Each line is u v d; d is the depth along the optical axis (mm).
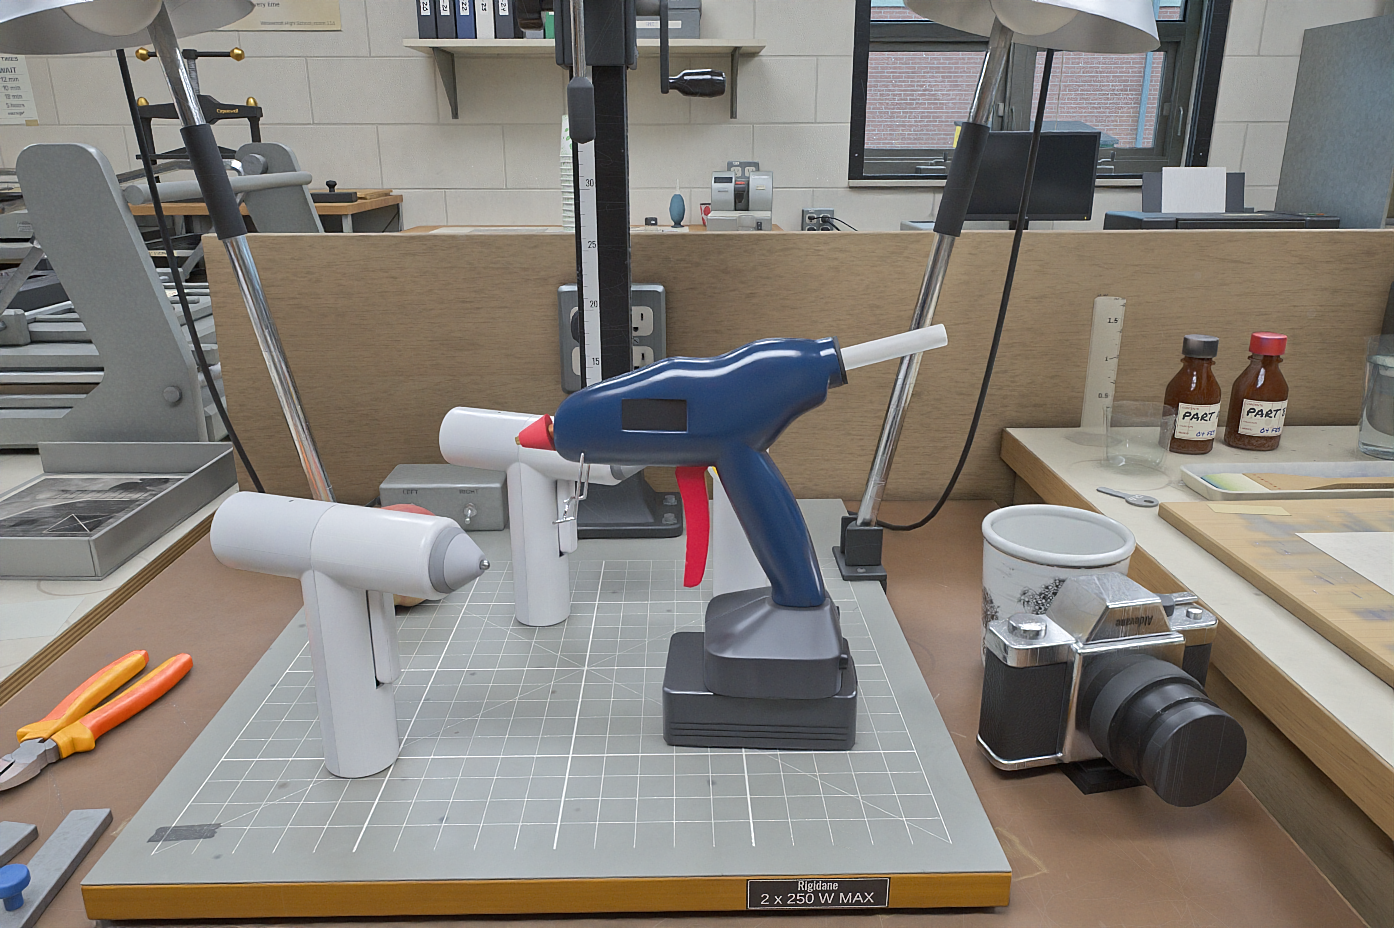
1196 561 710
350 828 515
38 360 1203
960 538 962
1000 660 581
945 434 1045
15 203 1610
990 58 708
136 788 593
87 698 666
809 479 1057
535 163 3269
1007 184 3114
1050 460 934
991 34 707
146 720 663
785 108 3231
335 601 522
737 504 560
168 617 806
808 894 485
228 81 3177
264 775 558
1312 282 1003
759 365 534
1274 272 999
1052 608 600
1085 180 3106
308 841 506
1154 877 519
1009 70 3392
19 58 3144
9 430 1197
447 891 482
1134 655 570
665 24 799
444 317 998
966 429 1044
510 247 979
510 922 490
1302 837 572
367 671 540
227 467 1099
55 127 3210
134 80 3171
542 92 3204
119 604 863
